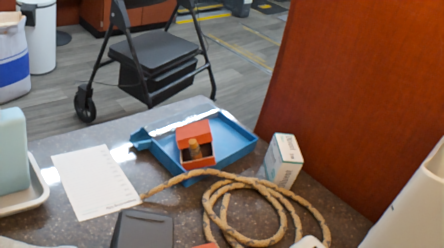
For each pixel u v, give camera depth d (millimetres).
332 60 454
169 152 562
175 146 576
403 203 262
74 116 2145
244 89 2449
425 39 329
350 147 428
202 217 442
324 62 469
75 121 2096
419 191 250
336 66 448
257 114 2139
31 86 2466
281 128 562
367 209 404
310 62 495
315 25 479
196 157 508
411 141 350
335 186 451
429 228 248
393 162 370
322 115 476
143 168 546
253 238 395
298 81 521
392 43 363
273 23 3865
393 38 361
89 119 2029
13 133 438
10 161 454
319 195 451
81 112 2107
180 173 509
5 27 2045
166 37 1978
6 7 2718
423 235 252
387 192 379
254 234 401
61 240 411
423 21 328
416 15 334
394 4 355
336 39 444
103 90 2442
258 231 405
